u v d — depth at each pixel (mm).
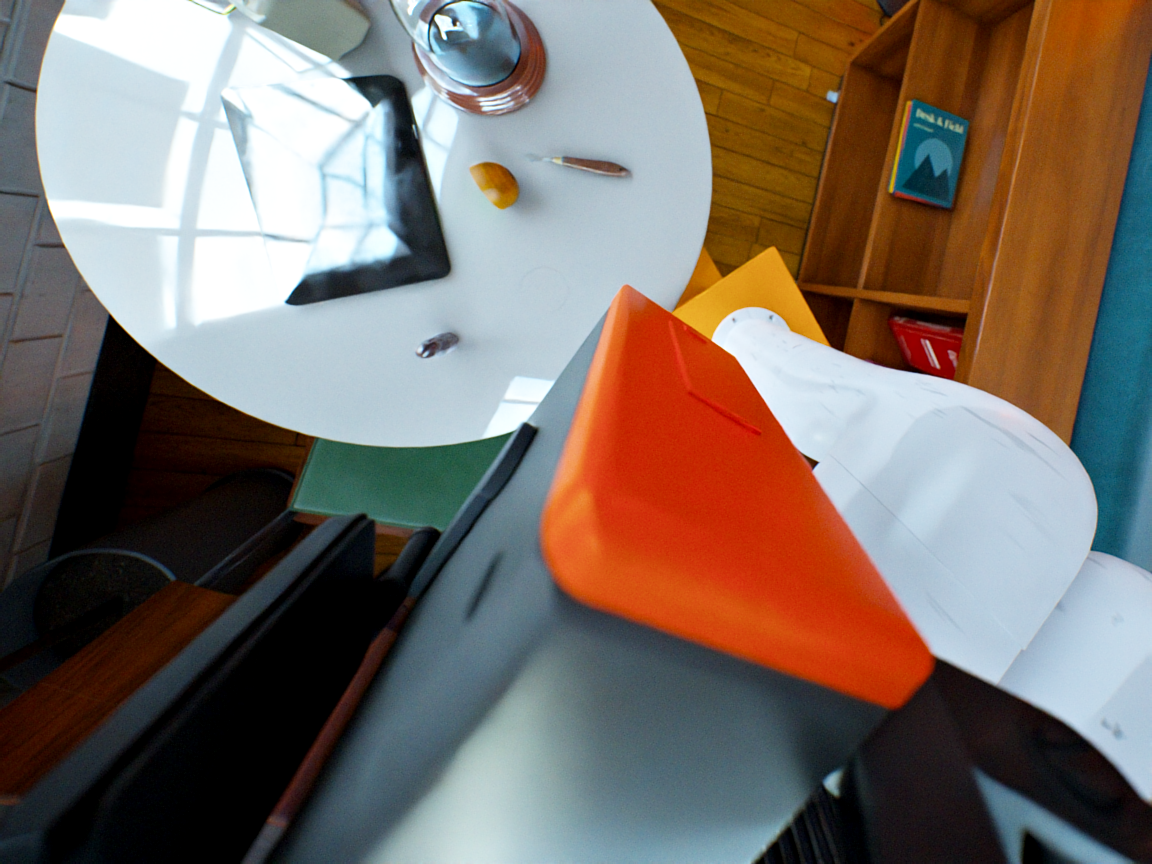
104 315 790
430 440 378
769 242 1249
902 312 914
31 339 700
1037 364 591
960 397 156
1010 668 142
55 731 332
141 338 323
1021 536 122
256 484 898
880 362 904
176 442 907
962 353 584
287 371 348
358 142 347
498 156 382
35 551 769
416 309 370
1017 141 574
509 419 394
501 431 393
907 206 906
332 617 54
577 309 406
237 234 335
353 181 348
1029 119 569
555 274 399
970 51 932
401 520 615
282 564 51
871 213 1239
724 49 1188
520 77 365
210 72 327
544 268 397
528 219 391
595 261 409
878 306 897
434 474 622
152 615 416
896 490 142
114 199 315
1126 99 615
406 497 613
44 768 316
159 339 325
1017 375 582
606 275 412
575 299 405
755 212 1234
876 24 1313
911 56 900
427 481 620
